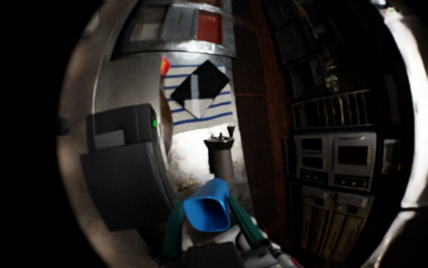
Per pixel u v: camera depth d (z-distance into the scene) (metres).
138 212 0.091
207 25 0.487
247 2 1.797
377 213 1.366
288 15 1.642
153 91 0.206
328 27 1.675
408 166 0.815
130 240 0.089
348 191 1.217
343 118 1.594
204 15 0.464
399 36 0.295
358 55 1.455
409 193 0.404
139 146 0.110
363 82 1.445
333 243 1.259
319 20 1.842
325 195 1.405
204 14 0.460
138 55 0.258
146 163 0.115
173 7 0.300
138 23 0.230
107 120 0.088
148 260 0.095
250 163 1.723
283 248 2.270
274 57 2.221
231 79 0.554
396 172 0.704
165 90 0.358
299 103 2.088
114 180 0.075
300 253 2.307
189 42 0.403
